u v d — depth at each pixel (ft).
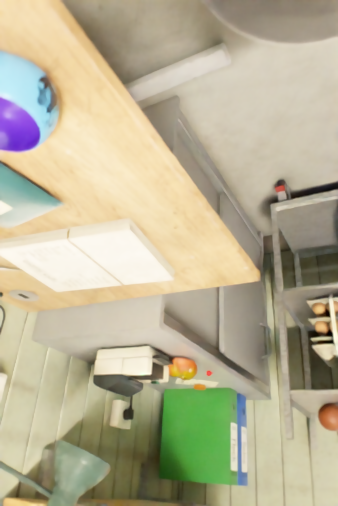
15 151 1.570
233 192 5.963
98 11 3.773
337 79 4.195
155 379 3.803
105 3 3.702
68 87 1.548
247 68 4.171
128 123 1.681
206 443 4.925
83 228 2.410
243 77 4.266
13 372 3.675
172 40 3.968
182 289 3.137
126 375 3.751
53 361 4.113
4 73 1.335
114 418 4.690
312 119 4.678
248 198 6.062
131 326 3.380
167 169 1.912
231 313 4.917
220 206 5.431
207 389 5.223
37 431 3.786
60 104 1.624
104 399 4.701
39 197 2.081
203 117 4.774
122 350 3.786
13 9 1.295
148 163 1.886
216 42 3.950
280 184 5.520
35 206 2.115
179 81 4.212
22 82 1.356
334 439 5.134
